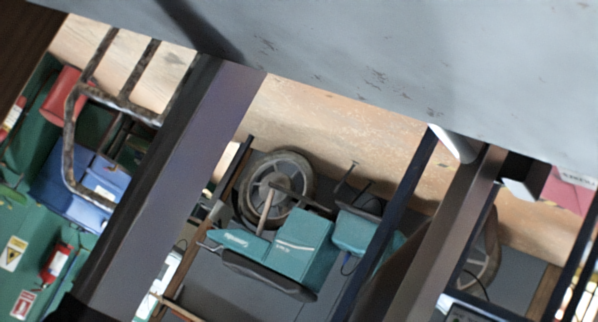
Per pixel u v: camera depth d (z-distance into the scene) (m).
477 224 2.275
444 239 0.768
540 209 3.521
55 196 6.089
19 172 5.969
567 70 0.293
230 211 4.894
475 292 3.948
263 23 0.415
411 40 0.342
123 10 0.523
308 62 0.438
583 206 2.831
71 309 0.483
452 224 0.770
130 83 2.157
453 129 0.420
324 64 0.428
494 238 2.660
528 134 0.372
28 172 6.288
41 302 6.812
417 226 4.766
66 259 6.753
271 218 4.656
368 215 4.207
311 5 0.361
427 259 0.768
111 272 0.487
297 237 4.406
